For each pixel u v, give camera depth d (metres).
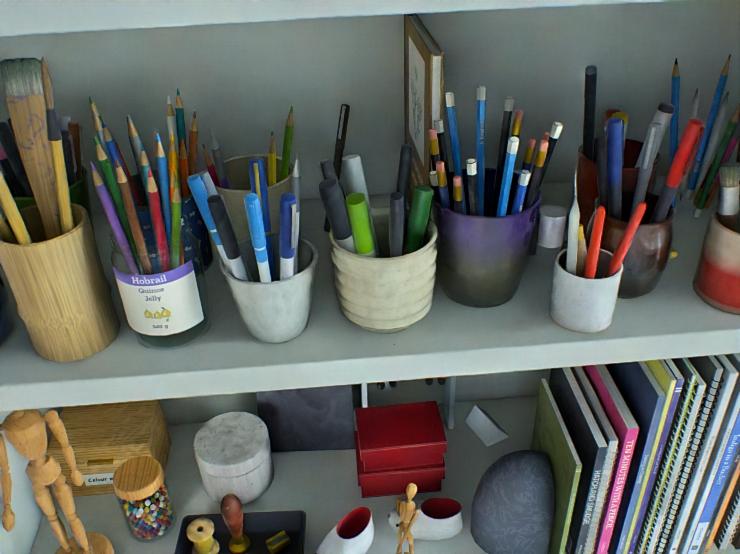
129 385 0.576
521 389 1.029
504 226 0.574
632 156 0.727
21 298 0.557
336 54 0.736
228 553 0.826
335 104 0.766
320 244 0.738
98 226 0.786
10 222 0.515
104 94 0.739
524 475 0.769
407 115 0.753
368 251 0.548
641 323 0.609
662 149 0.830
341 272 0.574
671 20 0.745
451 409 0.964
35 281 0.542
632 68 0.771
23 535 0.826
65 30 0.419
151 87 0.739
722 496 0.745
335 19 0.716
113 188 0.555
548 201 0.802
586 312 0.585
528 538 0.783
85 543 0.788
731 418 0.678
